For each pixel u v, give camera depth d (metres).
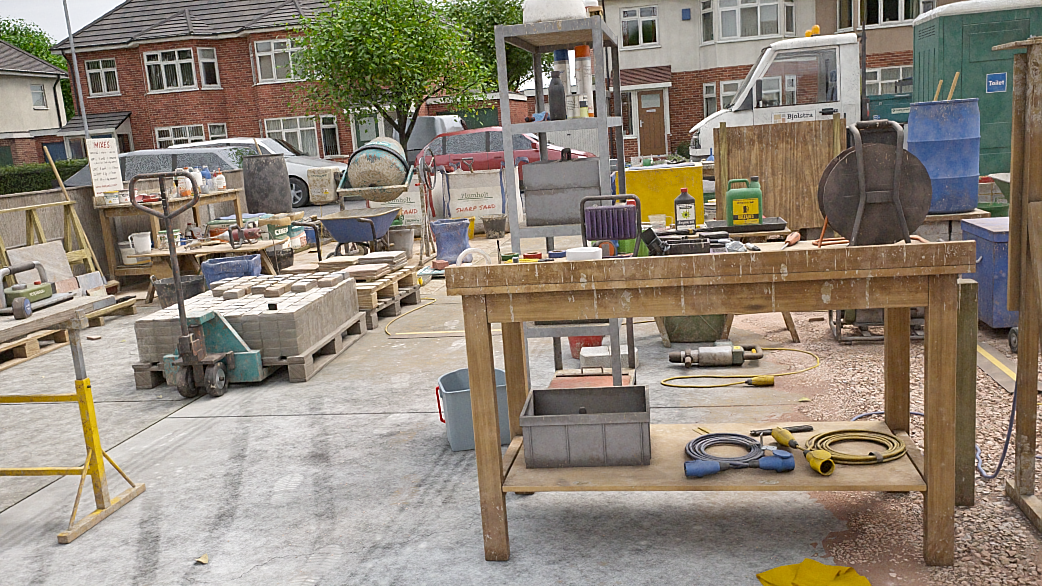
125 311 7.574
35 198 8.150
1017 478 2.825
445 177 11.363
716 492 3.112
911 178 2.426
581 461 2.782
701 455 2.760
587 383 4.211
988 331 4.954
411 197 11.471
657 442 2.948
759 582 2.498
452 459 3.621
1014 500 2.861
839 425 2.978
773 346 4.977
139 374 5.082
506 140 3.449
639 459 2.759
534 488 2.667
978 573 2.469
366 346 5.734
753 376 4.421
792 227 6.727
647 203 6.848
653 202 6.839
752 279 2.410
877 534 2.714
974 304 2.739
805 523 2.831
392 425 4.110
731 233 4.896
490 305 2.579
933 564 2.509
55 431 4.422
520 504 3.136
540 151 4.323
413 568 2.731
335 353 5.496
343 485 3.435
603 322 3.578
